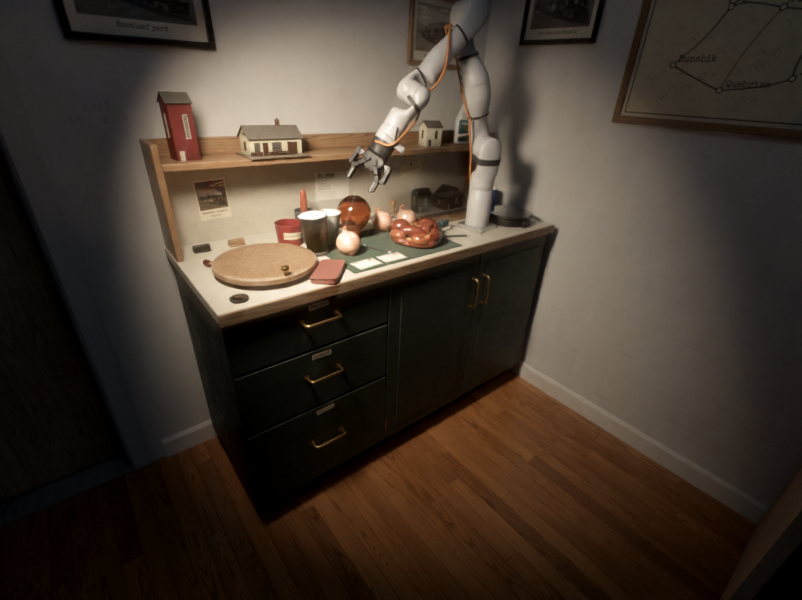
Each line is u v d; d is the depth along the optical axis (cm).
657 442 170.3
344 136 154.0
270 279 106.6
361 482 156.9
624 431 180.0
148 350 142.6
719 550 139.6
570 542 139.7
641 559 135.6
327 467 146.3
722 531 145.8
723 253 135.2
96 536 134.1
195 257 125.6
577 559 134.6
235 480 155.1
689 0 124.0
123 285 129.6
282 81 135.0
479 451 173.1
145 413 151.1
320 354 122.4
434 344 156.9
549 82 164.7
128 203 121.7
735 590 110.6
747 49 117.1
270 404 118.0
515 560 133.4
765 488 144.4
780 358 131.0
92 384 145.6
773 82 114.8
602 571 131.6
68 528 136.0
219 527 138.7
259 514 143.5
